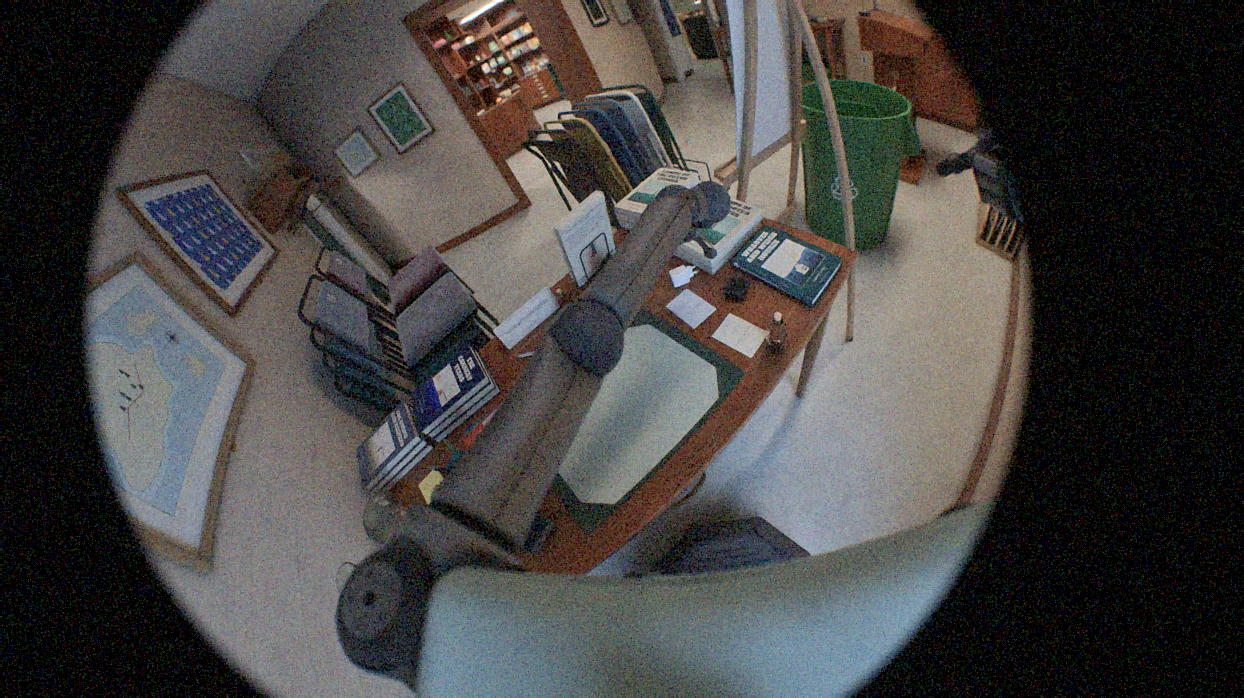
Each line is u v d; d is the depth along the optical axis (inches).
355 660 5.10
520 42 242.91
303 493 25.55
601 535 20.97
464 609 4.49
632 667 3.00
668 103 150.86
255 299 38.55
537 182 147.84
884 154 35.58
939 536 2.11
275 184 51.69
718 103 127.42
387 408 47.89
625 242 17.92
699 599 3.53
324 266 75.54
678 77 168.98
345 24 71.35
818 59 22.58
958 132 50.17
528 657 3.57
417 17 77.15
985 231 33.63
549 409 12.15
